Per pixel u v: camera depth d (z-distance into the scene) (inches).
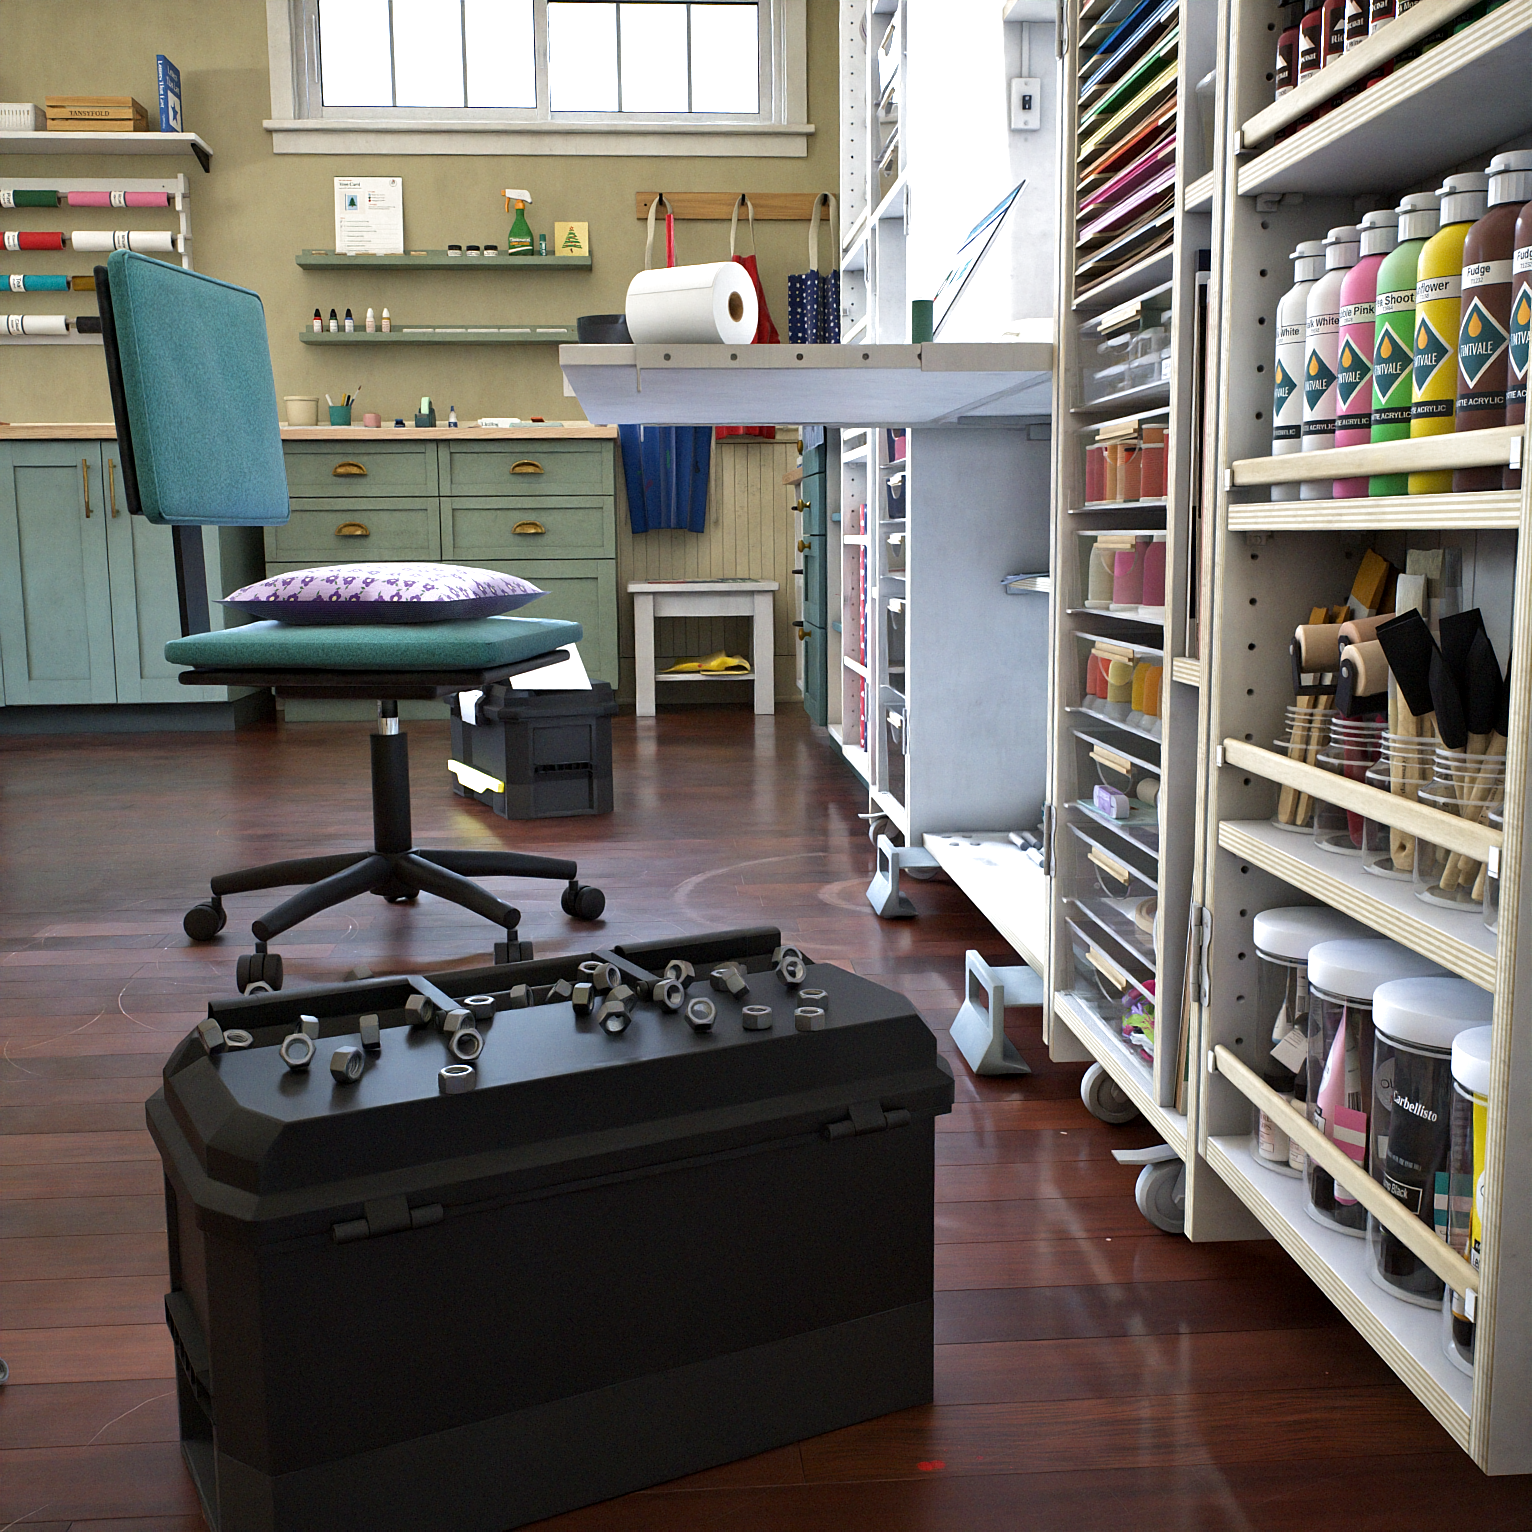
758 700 208.85
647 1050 38.70
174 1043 74.91
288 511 98.59
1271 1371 44.82
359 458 199.87
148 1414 43.15
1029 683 102.22
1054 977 66.22
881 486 114.50
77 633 192.13
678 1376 39.58
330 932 95.73
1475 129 37.18
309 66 212.18
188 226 210.83
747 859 116.11
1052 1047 66.76
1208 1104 47.99
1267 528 42.66
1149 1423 42.27
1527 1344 31.75
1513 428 30.56
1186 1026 51.34
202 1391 36.56
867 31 114.97
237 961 82.40
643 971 43.93
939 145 97.33
